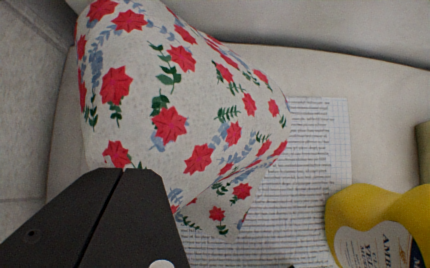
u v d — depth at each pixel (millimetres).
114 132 104
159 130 108
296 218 218
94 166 112
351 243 164
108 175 98
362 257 150
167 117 109
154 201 85
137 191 90
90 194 87
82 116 121
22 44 180
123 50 105
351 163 221
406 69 227
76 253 65
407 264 98
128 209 82
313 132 226
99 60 108
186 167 125
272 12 202
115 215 79
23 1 177
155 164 112
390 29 190
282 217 219
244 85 153
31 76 200
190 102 116
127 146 105
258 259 215
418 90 224
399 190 214
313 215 217
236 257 217
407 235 99
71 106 244
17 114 188
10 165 182
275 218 219
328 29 214
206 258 218
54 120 244
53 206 81
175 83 111
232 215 220
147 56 107
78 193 88
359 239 151
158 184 93
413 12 158
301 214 218
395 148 219
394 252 110
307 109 229
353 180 219
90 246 67
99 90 104
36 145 217
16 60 177
